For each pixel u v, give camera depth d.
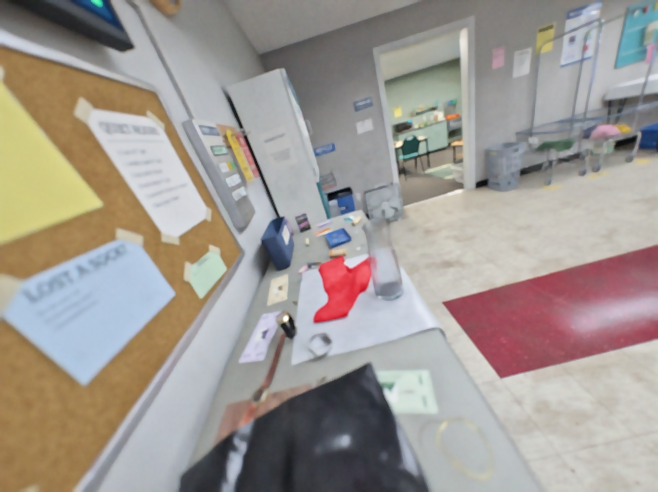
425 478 0.276
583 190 2.576
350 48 2.687
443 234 2.566
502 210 2.683
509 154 2.896
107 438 0.287
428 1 2.562
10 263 0.248
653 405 0.913
